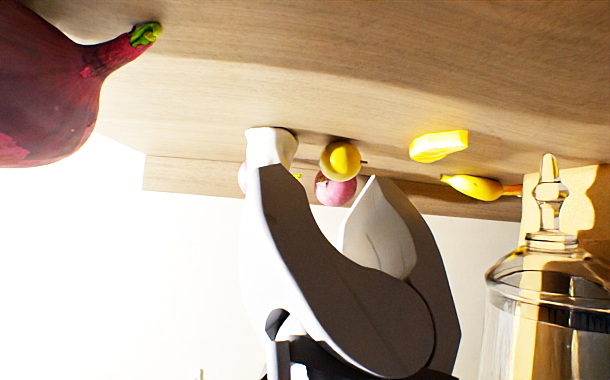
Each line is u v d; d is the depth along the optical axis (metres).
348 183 0.437
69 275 0.485
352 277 0.108
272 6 0.098
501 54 0.111
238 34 0.119
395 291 0.110
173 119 0.261
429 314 0.108
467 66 0.126
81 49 0.102
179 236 0.527
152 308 0.515
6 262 0.466
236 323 0.544
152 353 0.513
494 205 0.629
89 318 0.491
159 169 0.501
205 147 0.401
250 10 0.101
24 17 0.091
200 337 0.531
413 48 0.119
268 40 0.123
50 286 0.478
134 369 0.505
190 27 0.112
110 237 0.501
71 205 0.487
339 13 0.100
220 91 0.189
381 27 0.106
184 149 0.424
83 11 0.103
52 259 0.479
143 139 0.358
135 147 0.421
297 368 0.096
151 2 0.096
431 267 0.125
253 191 0.133
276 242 0.109
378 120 0.229
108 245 0.500
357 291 0.105
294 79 0.166
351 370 0.089
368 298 0.104
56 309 0.480
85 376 0.489
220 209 0.541
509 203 0.638
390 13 0.097
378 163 0.427
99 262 0.496
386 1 0.090
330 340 0.090
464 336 0.638
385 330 0.097
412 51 0.121
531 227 0.351
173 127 0.292
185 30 0.114
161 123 0.276
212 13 0.103
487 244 0.648
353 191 0.448
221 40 0.124
